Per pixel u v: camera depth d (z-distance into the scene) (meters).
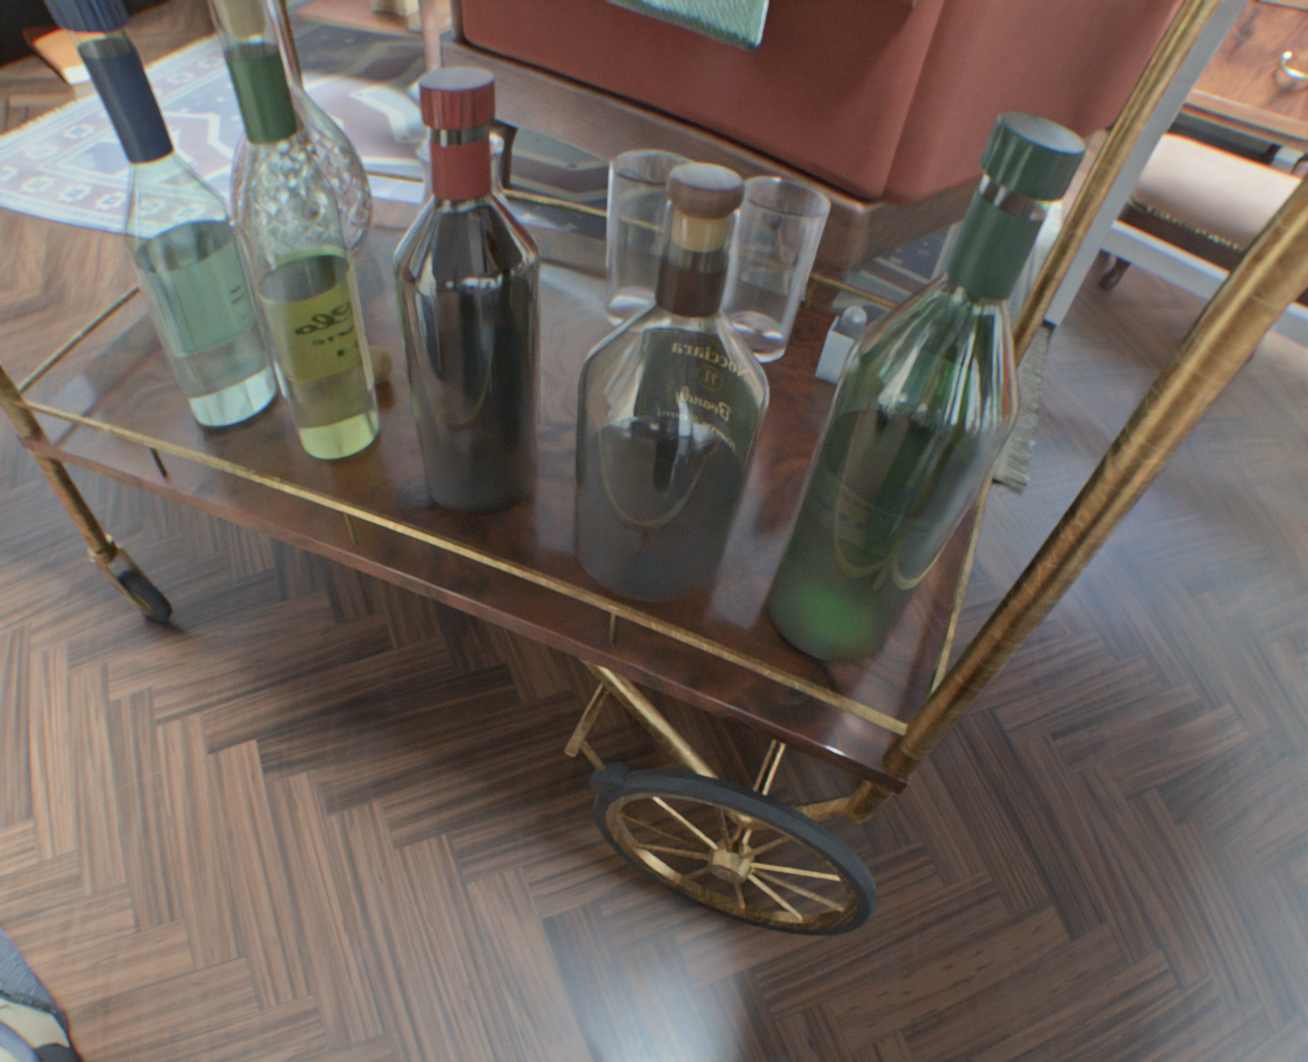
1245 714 0.844
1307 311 0.914
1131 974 0.701
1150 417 0.216
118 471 0.519
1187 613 0.900
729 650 0.442
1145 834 0.764
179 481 0.515
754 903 0.705
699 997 0.669
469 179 0.319
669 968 0.677
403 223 0.671
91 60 0.310
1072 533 0.270
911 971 0.690
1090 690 0.831
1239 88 1.409
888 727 0.433
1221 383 0.193
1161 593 0.908
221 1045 0.616
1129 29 0.766
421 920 0.676
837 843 0.511
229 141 1.252
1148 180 1.045
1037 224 0.243
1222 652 0.881
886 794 0.480
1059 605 0.877
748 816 0.516
